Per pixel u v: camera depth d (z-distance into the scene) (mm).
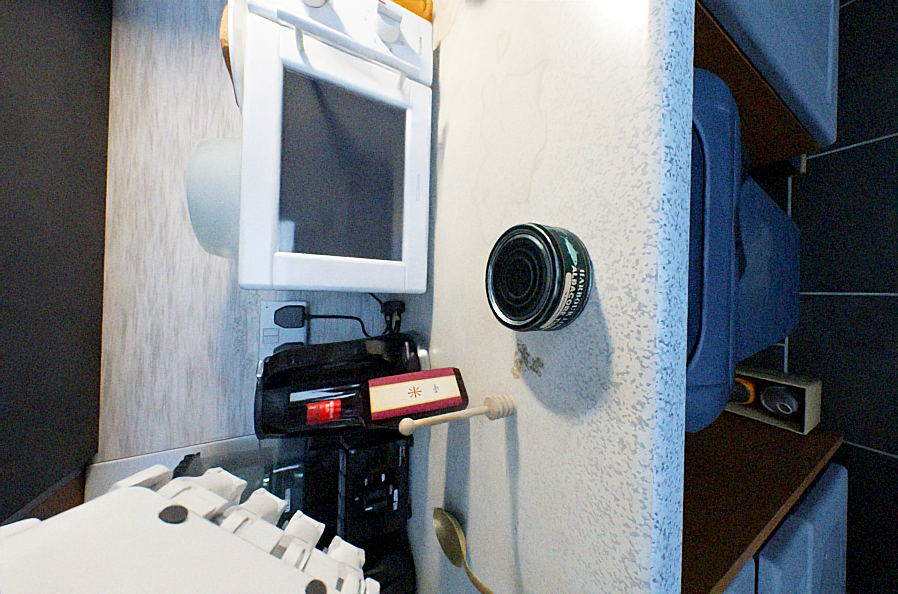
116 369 462
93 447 441
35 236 343
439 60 431
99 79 432
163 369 490
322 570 72
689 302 264
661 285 144
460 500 330
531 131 232
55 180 367
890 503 534
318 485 454
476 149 317
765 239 466
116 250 461
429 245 450
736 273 293
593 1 181
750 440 545
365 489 453
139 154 473
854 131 581
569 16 199
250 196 307
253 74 307
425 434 444
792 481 424
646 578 145
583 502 178
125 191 466
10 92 312
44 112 350
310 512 449
